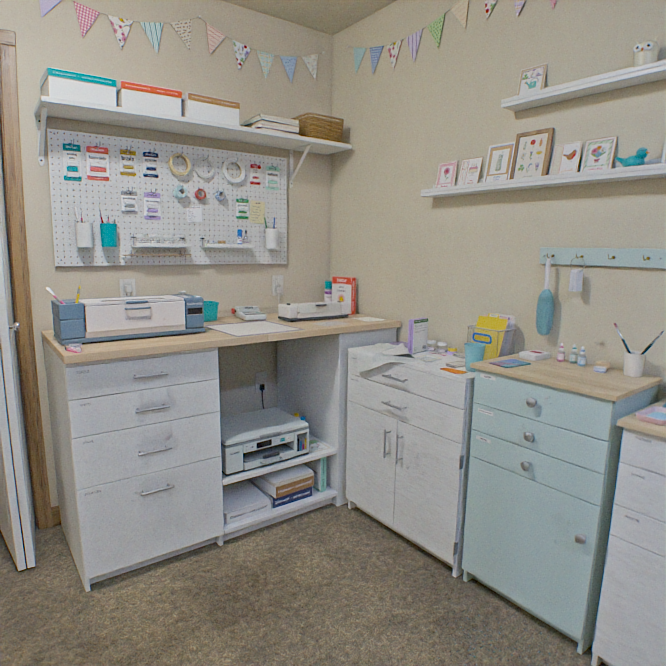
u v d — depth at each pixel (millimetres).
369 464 2231
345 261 2816
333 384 2369
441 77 2155
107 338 1814
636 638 1328
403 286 2465
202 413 1938
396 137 2409
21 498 1827
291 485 2290
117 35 2076
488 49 1953
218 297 2541
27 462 2076
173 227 2330
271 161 2586
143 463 1822
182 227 2355
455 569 1890
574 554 1484
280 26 2531
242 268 2599
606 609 1394
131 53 2129
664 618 1266
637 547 1313
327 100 2765
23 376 2044
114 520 1784
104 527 1765
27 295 2013
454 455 1825
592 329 1729
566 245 1778
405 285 2453
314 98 2714
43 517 2161
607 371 1620
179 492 1924
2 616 1625
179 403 1876
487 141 2001
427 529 1970
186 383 1886
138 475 1817
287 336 2089
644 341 1592
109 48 2073
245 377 2699
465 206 2121
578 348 1776
